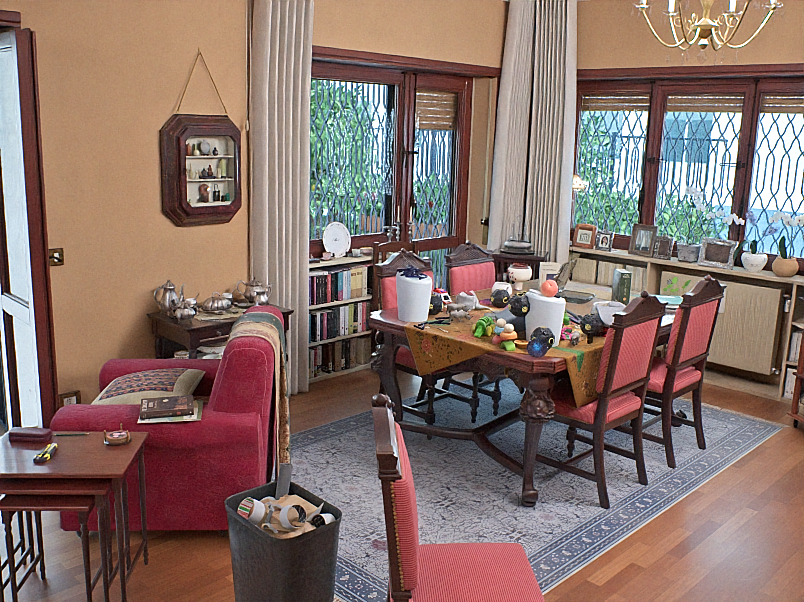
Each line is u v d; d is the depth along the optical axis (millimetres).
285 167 4942
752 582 3240
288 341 5182
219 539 3469
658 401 4970
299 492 2897
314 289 5514
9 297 4018
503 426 4434
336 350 5767
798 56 5119
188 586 3106
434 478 4135
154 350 4606
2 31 3873
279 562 2560
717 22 3466
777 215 5405
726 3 5398
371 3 5326
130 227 4367
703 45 3386
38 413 3873
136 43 4207
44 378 3819
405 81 6002
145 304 4514
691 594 3146
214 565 3262
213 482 3358
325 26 5085
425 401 4875
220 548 3395
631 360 3833
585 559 3383
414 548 2094
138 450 2994
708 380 5868
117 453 2941
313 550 2621
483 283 5338
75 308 4221
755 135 5632
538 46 6356
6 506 2732
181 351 4525
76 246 4167
